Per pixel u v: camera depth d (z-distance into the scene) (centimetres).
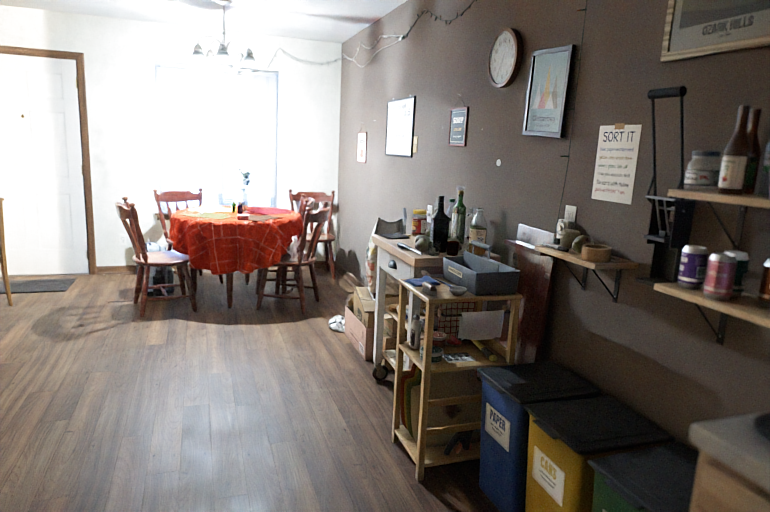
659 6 182.6
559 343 236.5
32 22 487.5
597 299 213.4
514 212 268.1
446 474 236.2
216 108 554.6
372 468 238.0
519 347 253.3
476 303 259.6
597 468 154.9
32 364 327.9
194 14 476.3
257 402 293.1
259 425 269.6
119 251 547.6
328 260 590.9
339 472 234.0
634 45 193.1
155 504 208.5
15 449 240.3
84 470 227.5
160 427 263.6
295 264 440.8
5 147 499.7
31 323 397.3
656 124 184.5
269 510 208.0
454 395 246.0
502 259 279.5
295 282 548.4
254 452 246.1
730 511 93.8
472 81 306.3
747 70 154.0
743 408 157.0
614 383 205.6
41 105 502.0
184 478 225.1
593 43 212.9
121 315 423.8
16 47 486.0
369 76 487.3
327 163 597.3
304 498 215.9
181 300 470.0
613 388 206.1
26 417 267.3
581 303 222.4
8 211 510.4
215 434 259.5
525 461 201.4
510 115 269.9
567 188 229.4
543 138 244.6
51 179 516.2
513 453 201.3
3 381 304.2
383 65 450.5
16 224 514.5
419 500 218.0
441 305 256.6
